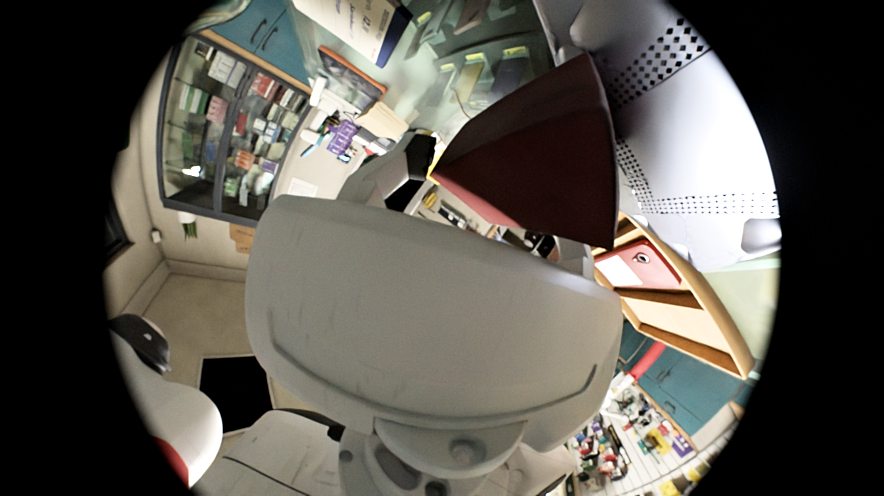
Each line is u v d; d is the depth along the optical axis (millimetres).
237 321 405
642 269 61
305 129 222
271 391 325
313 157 778
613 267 118
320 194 1059
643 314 82
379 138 419
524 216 55
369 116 194
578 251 53
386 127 238
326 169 947
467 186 60
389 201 5698
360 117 215
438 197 1785
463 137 52
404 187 5695
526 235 3405
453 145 58
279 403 316
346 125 418
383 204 55
